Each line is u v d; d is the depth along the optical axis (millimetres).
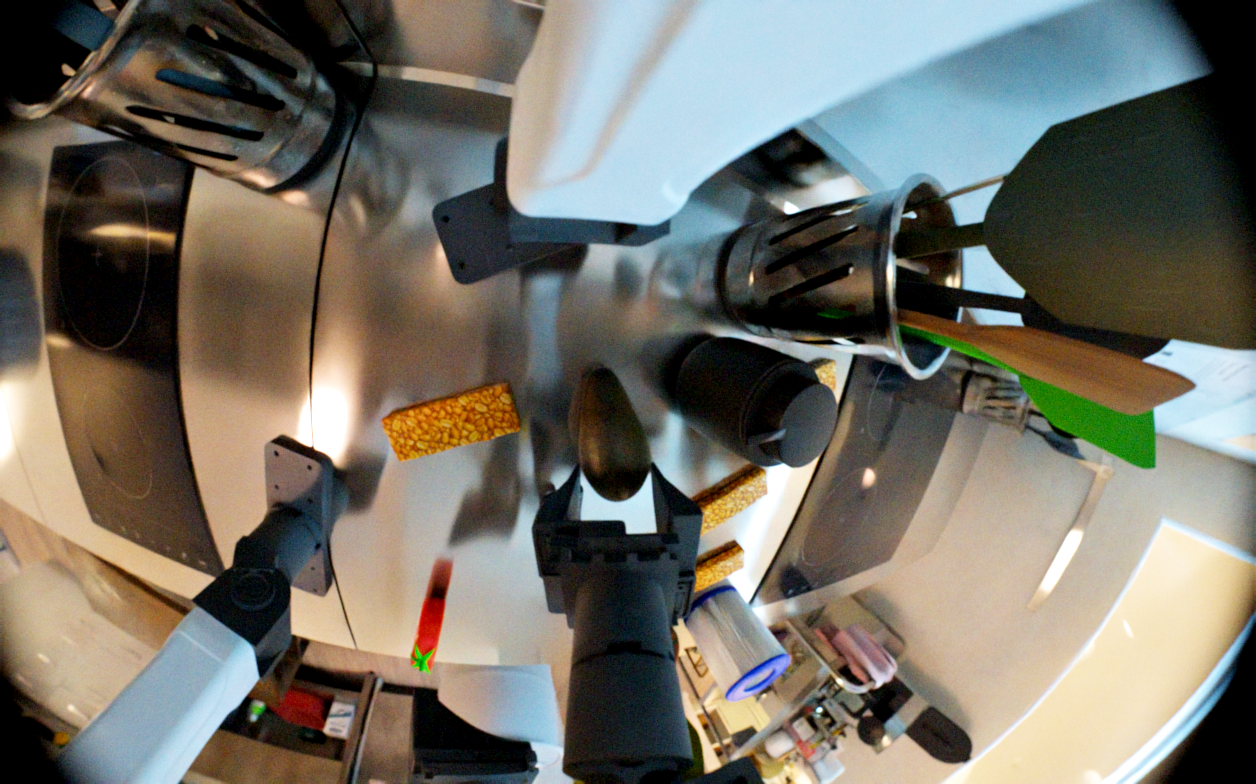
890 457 479
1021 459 619
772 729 777
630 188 79
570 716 98
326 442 228
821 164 202
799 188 252
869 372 394
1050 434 377
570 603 181
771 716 1240
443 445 248
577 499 244
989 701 426
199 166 91
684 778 100
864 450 439
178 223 126
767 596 467
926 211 154
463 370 252
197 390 170
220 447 189
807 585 505
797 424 190
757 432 184
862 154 189
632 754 75
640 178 71
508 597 322
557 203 93
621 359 288
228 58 55
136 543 148
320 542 235
